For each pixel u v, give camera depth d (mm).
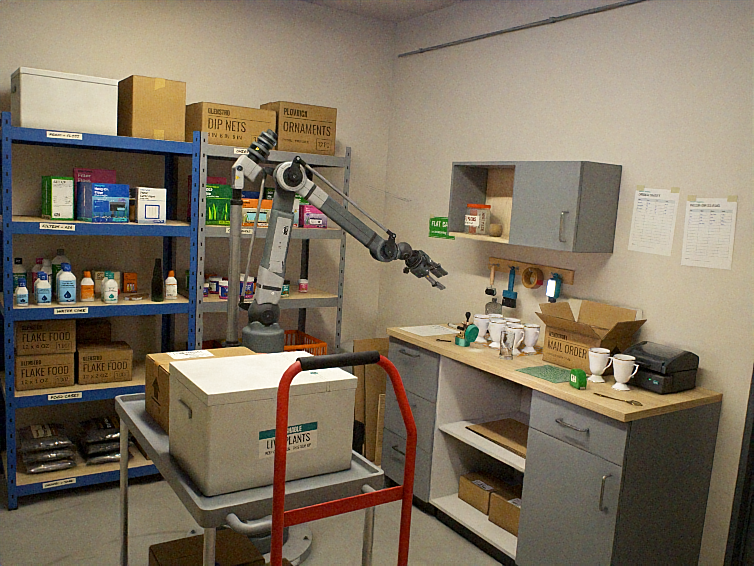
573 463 2544
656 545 2560
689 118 2750
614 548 2410
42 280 3137
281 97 4127
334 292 4547
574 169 2907
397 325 4560
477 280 3871
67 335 3275
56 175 3508
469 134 3897
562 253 3337
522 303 3575
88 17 3475
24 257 3484
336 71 4304
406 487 1586
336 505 1495
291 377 1435
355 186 4511
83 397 3271
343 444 1873
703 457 2650
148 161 3753
